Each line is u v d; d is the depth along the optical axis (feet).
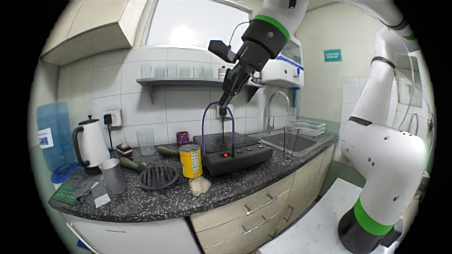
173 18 1.832
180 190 0.993
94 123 0.879
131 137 1.859
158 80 1.554
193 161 1.190
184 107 2.322
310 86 3.622
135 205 0.662
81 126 0.680
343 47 2.109
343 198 0.729
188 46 2.166
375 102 0.498
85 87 1.086
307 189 2.269
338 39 2.150
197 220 0.918
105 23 0.545
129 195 0.746
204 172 1.356
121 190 0.741
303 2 0.363
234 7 2.423
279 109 3.719
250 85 2.416
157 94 2.001
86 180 0.599
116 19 0.628
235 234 1.273
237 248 1.446
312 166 2.028
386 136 0.295
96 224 0.374
